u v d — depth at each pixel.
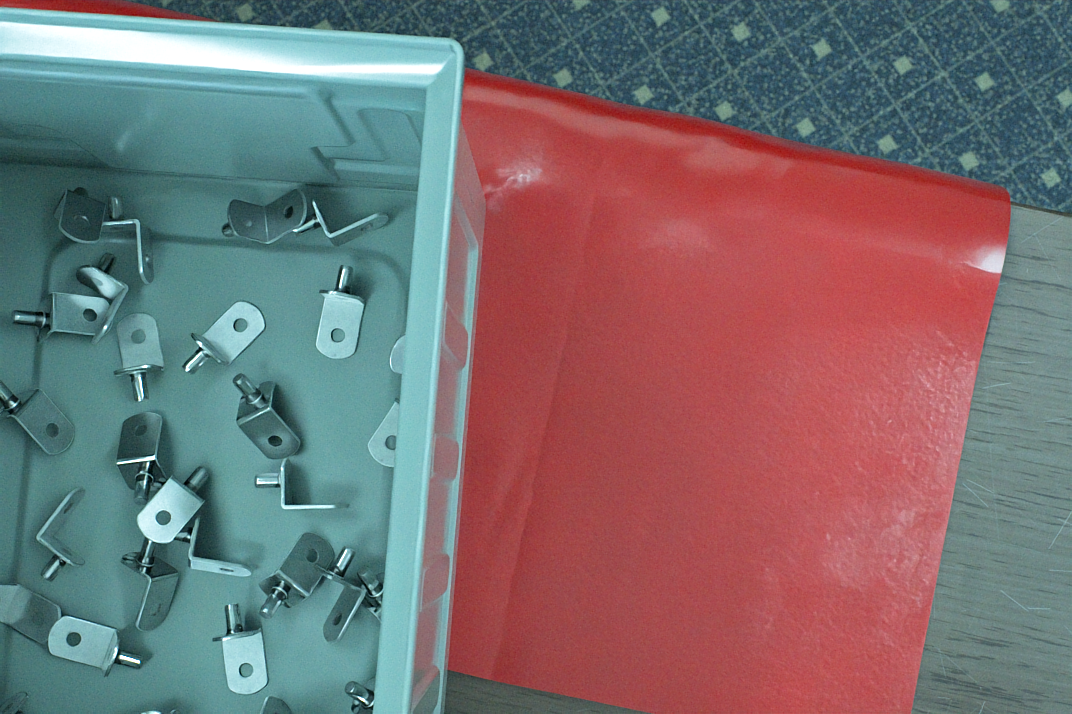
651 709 0.599
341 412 0.606
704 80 1.483
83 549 0.604
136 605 0.602
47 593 0.603
